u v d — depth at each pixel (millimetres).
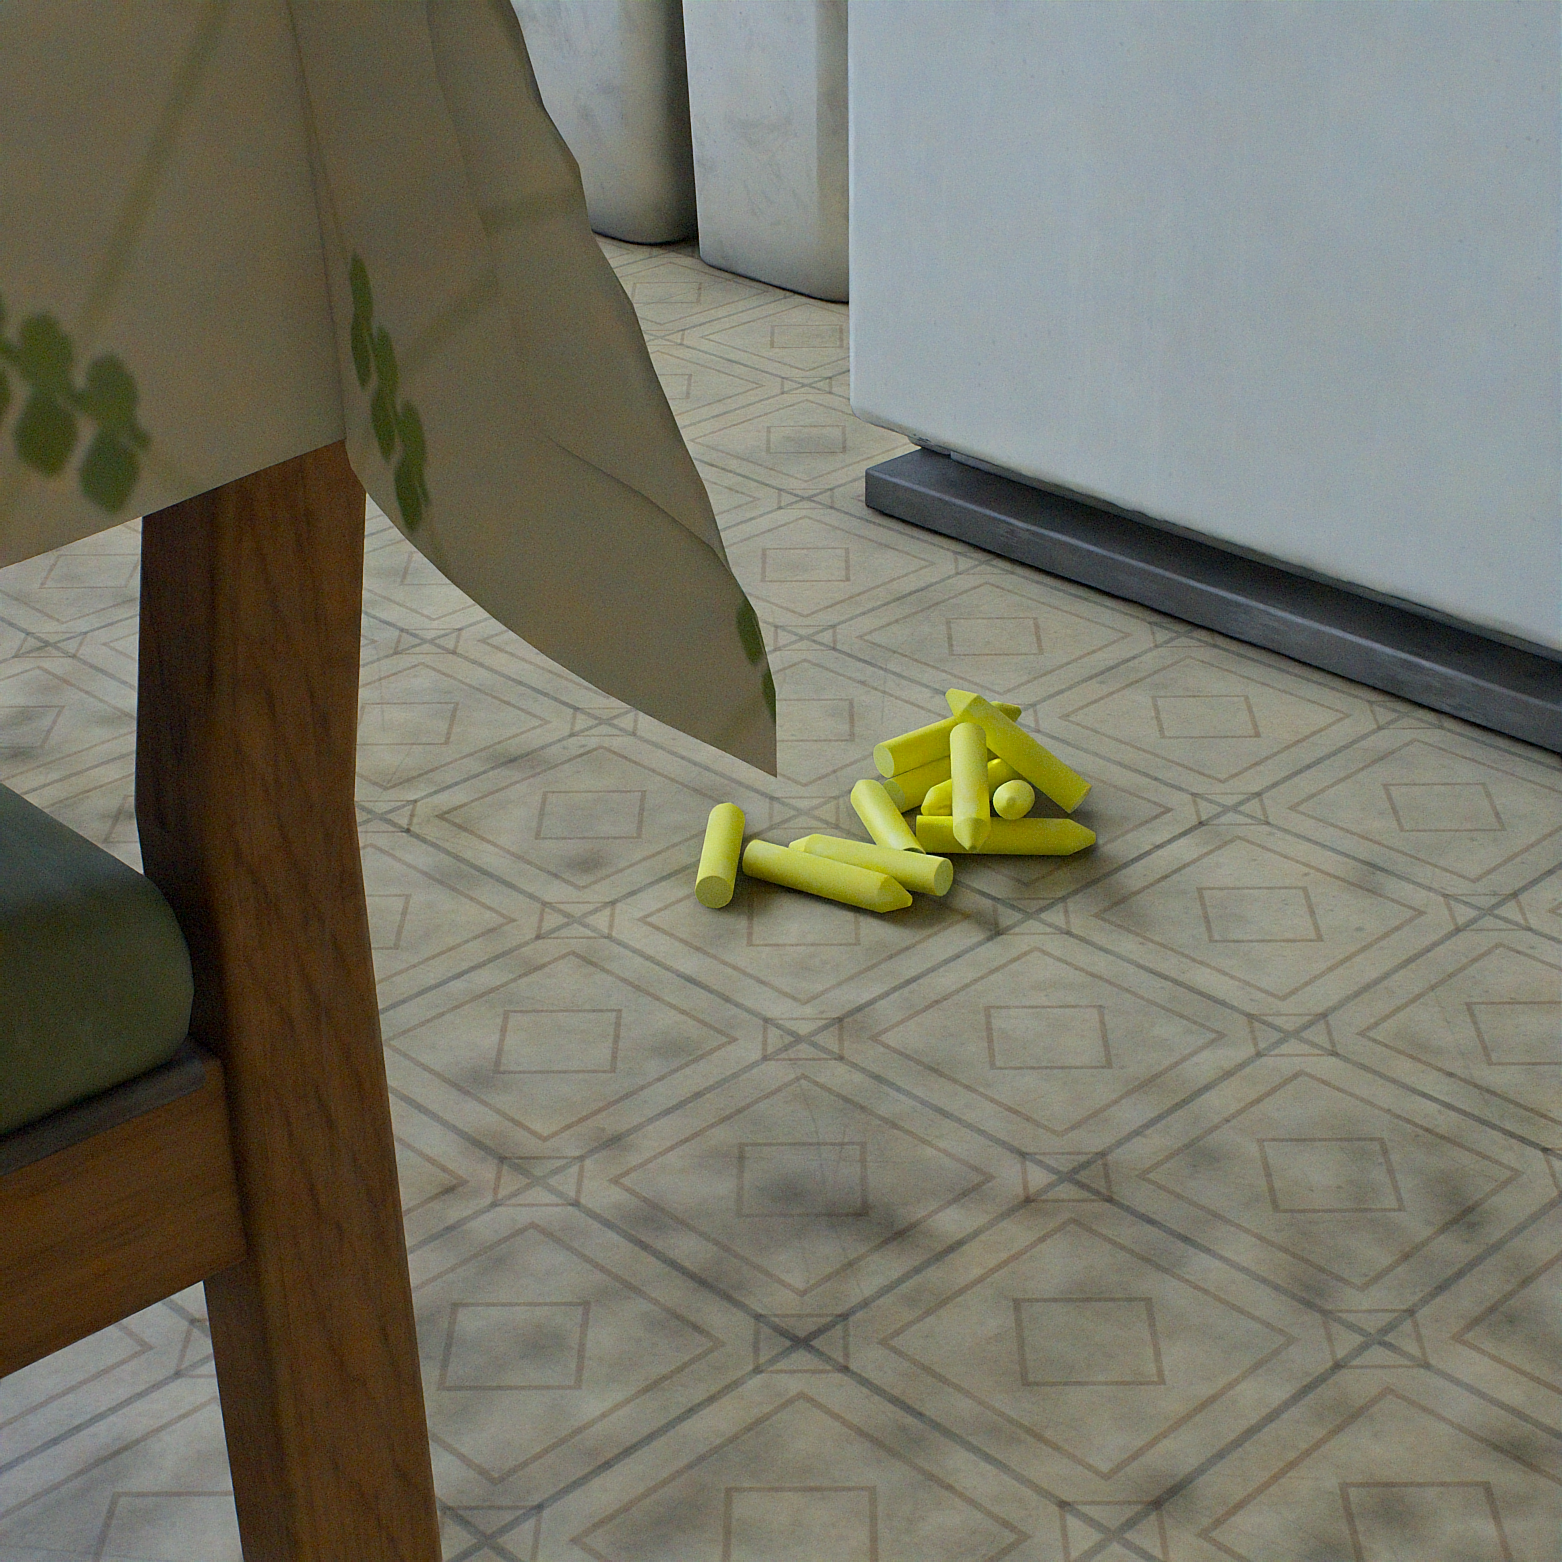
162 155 335
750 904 1402
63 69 324
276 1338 599
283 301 356
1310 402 1552
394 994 1332
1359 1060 1275
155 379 335
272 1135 578
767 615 1704
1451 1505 1021
